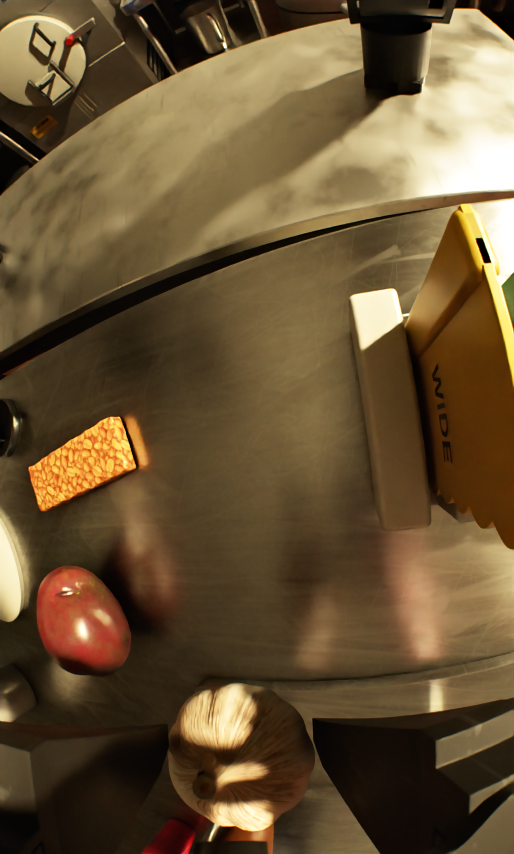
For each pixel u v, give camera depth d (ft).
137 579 0.713
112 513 0.735
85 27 1.294
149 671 0.709
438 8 0.278
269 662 0.609
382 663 0.536
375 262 0.552
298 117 0.666
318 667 0.576
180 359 0.677
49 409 0.814
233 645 0.634
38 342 1.055
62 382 0.798
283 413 0.606
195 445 0.663
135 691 0.728
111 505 0.736
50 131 2.378
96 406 0.753
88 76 1.888
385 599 0.541
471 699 0.466
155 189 0.802
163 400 0.689
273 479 0.611
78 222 0.906
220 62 0.754
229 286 0.644
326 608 0.575
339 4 1.586
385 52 0.460
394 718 0.200
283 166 0.679
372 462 0.462
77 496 0.745
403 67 0.490
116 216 0.847
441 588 0.509
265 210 0.693
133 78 2.086
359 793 0.172
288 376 0.603
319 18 1.822
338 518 0.572
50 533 0.816
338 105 0.630
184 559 0.671
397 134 0.587
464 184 0.545
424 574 0.521
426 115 0.559
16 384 0.875
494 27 0.438
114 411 0.733
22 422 0.859
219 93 0.748
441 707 0.485
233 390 0.638
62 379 0.798
